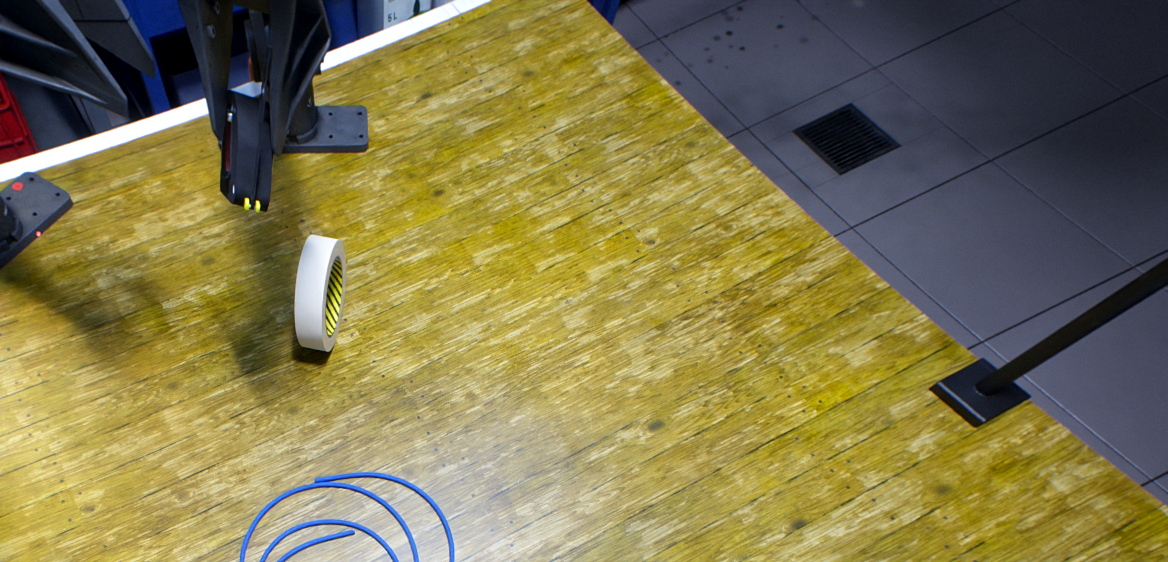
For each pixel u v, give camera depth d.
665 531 0.658
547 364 0.735
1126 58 2.042
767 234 0.804
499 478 0.679
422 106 0.885
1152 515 0.668
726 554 0.649
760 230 0.806
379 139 0.863
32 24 0.413
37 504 0.661
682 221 0.813
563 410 0.712
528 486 0.676
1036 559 0.650
